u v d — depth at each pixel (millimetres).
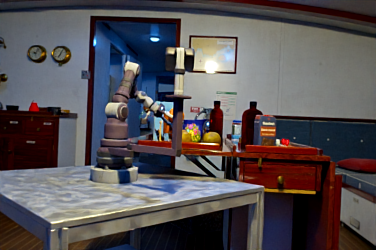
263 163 1395
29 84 3766
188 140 1444
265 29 3654
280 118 3656
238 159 1443
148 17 3700
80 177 1331
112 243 2412
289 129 3576
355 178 2857
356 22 3233
